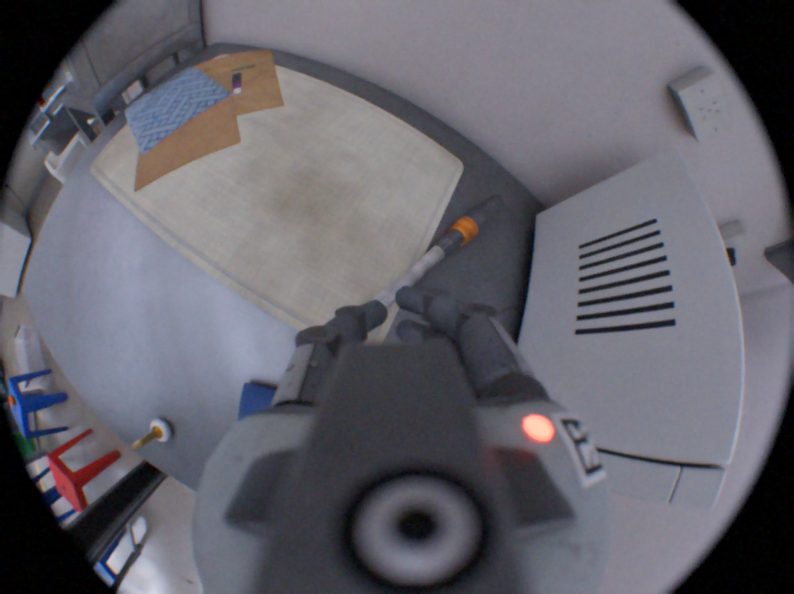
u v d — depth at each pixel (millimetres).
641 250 136
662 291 107
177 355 140
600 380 139
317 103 225
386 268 222
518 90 210
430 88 264
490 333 71
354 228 217
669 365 83
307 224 200
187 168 157
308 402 58
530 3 80
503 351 60
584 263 206
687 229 85
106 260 111
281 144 201
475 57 190
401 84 271
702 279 68
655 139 131
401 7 141
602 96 143
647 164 131
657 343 100
